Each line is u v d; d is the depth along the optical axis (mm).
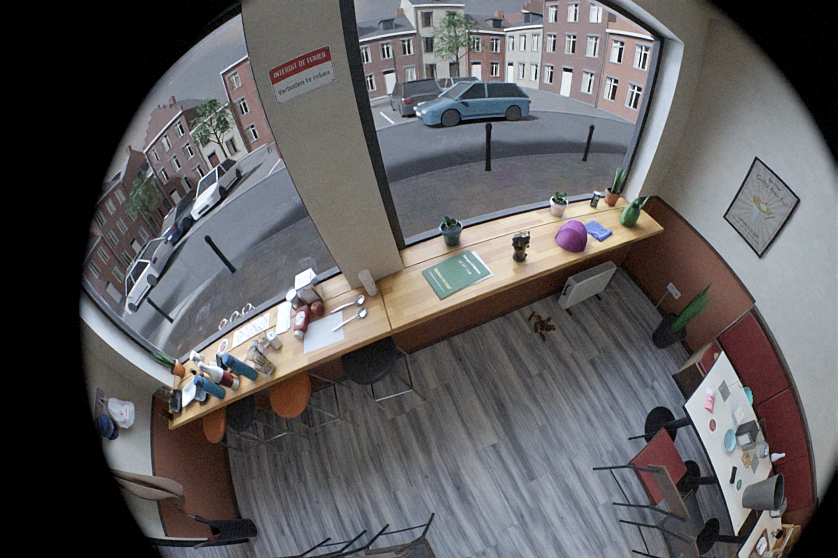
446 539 1196
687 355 1856
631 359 1885
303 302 1101
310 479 1360
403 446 1574
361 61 459
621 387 1756
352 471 1442
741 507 474
